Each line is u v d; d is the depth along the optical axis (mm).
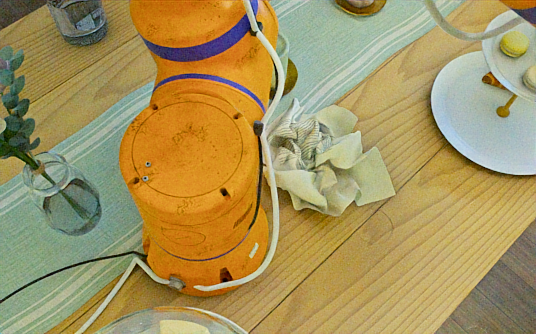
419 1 1103
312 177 871
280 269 833
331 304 810
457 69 1009
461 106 978
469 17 1087
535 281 1604
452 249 855
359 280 828
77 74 998
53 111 958
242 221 672
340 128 932
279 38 932
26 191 883
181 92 645
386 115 971
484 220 880
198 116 622
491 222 878
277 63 657
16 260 829
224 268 797
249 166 595
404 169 920
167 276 783
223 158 597
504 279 1605
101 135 936
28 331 780
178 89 652
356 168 901
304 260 841
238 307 804
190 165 592
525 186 911
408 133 955
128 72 1002
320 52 1034
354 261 842
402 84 1005
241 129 615
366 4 1079
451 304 814
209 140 608
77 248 840
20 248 838
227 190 579
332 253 854
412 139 949
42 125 944
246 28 645
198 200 573
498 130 956
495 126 960
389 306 810
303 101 980
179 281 770
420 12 1088
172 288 811
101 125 945
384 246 855
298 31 1058
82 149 922
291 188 845
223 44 634
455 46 1051
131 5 648
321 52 1034
